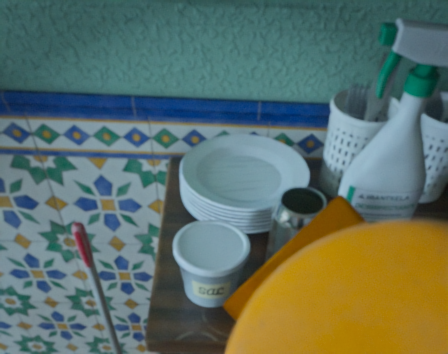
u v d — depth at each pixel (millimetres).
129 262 968
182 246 502
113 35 607
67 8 581
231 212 579
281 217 496
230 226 525
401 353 105
